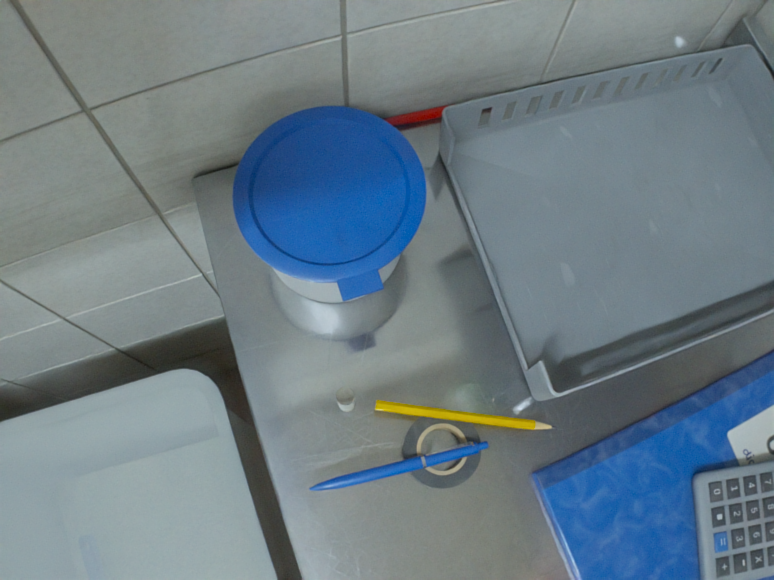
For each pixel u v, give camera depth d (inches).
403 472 19.52
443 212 23.03
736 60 23.83
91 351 38.23
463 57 21.60
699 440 20.60
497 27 20.42
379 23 18.46
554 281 22.34
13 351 33.56
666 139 24.17
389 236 18.50
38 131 17.47
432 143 23.77
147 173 21.97
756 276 22.76
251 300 21.87
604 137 24.03
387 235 18.53
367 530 19.98
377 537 19.93
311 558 19.66
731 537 19.20
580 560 19.41
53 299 29.05
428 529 20.06
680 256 22.83
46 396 44.41
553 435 21.04
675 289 22.46
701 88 24.98
